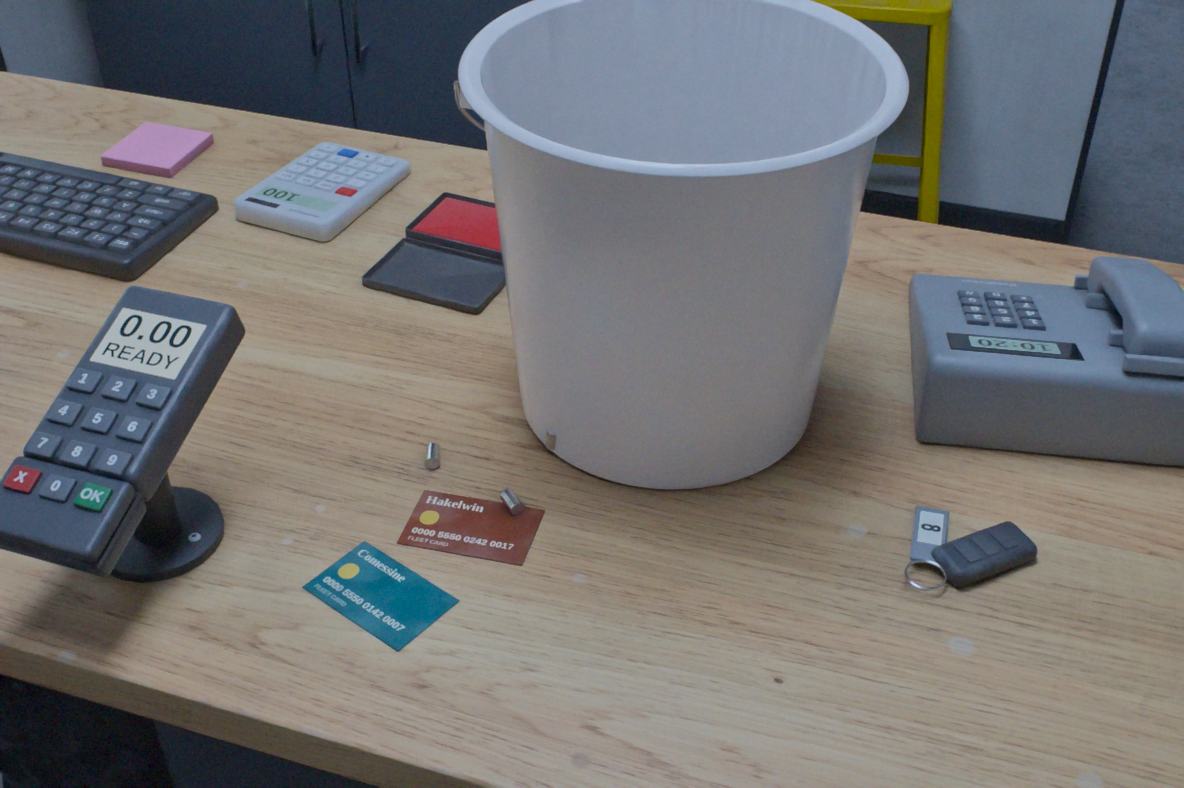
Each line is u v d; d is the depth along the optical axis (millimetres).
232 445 977
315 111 2799
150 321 857
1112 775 752
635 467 925
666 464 919
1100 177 3240
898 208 3015
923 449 972
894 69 856
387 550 892
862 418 1000
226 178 1288
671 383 870
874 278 1149
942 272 1156
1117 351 956
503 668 813
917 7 2386
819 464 959
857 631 835
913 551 879
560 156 769
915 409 989
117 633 835
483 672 810
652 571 876
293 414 1005
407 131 2753
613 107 1003
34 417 1003
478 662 816
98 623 842
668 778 750
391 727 778
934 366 937
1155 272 1010
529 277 874
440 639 831
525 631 836
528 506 925
